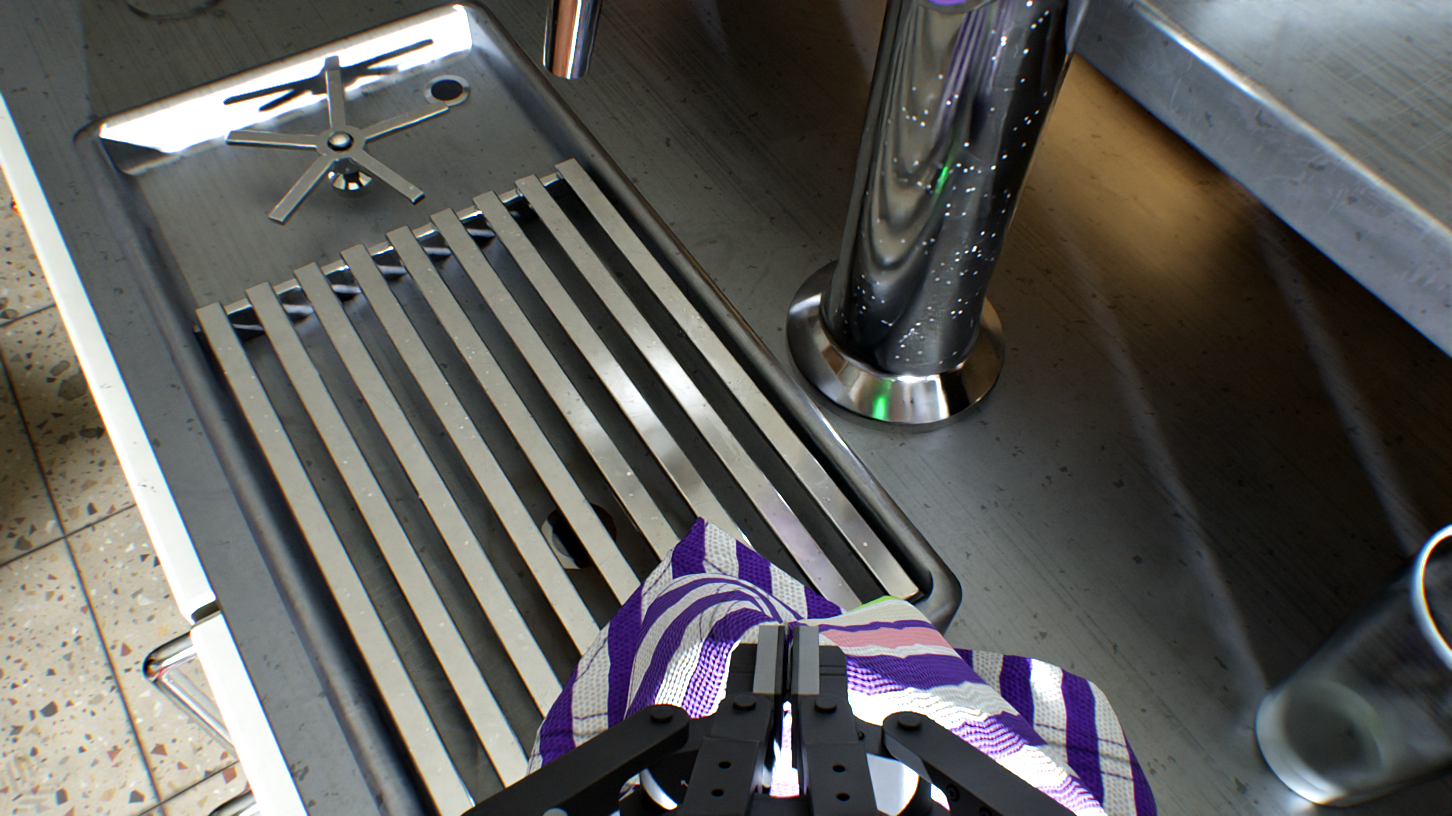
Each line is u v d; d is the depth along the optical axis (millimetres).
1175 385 516
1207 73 373
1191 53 376
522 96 582
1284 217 373
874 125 399
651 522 426
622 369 467
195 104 551
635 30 646
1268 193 374
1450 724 429
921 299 445
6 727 1287
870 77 632
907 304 449
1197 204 585
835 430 456
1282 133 359
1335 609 454
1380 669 440
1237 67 367
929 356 476
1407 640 448
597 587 439
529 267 496
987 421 500
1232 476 489
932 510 473
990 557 461
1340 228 356
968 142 376
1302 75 366
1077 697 406
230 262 525
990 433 496
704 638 319
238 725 444
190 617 476
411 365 463
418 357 466
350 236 538
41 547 1417
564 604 405
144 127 545
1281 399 514
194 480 466
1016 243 563
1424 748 423
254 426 443
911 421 487
